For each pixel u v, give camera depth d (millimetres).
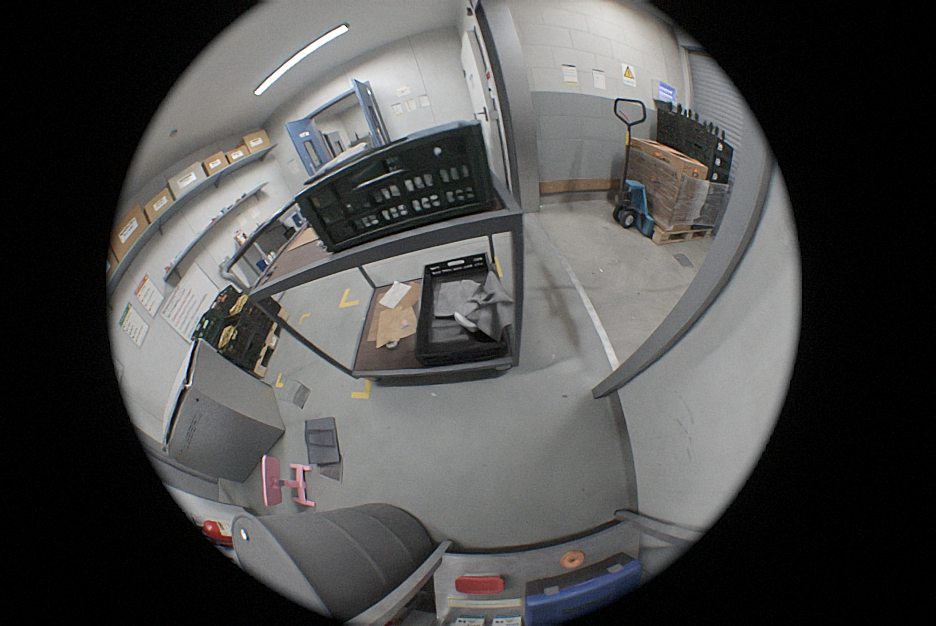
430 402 980
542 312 1182
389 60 1653
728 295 154
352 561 152
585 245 1471
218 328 1184
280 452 813
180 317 860
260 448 746
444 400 973
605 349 905
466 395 967
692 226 1024
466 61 1446
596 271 1269
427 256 1859
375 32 998
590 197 1897
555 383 884
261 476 638
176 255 765
